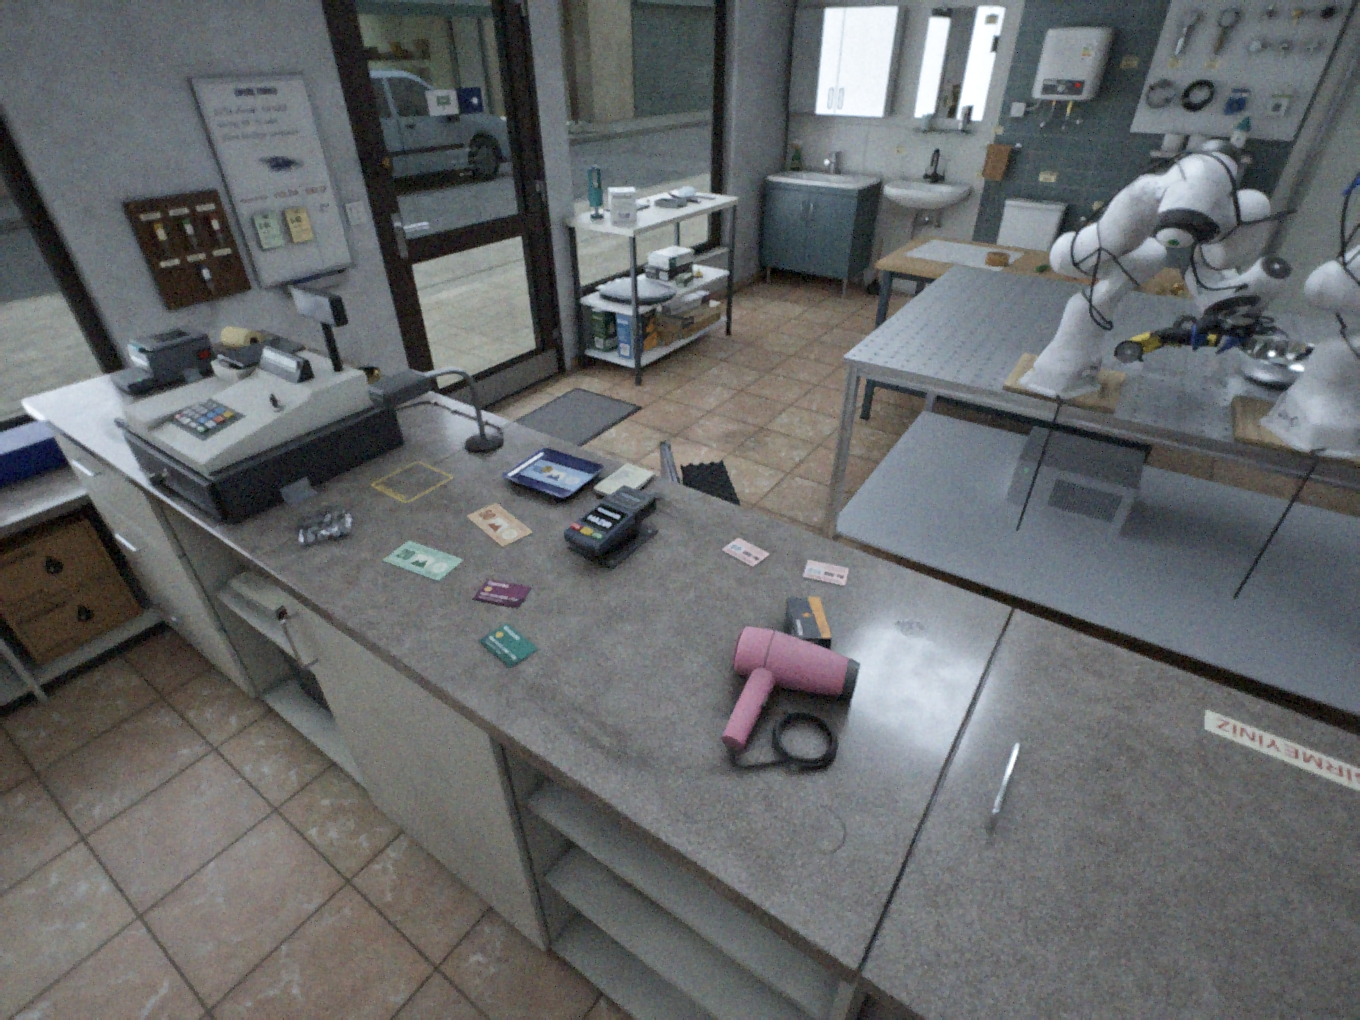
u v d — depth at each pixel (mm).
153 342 1897
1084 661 1050
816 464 3340
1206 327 1806
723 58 4733
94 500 2008
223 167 2430
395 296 3162
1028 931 730
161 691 2176
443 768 1253
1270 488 3150
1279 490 3135
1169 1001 676
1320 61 3716
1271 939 722
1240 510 2597
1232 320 1728
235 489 1334
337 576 1224
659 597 1175
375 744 1452
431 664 1049
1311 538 2448
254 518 1375
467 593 1185
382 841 1764
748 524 1353
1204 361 2064
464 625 1120
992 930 731
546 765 914
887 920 740
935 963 705
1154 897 759
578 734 942
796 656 965
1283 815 838
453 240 3329
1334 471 1558
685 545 1297
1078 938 724
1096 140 4448
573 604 1161
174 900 1641
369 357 3157
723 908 1036
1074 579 2265
